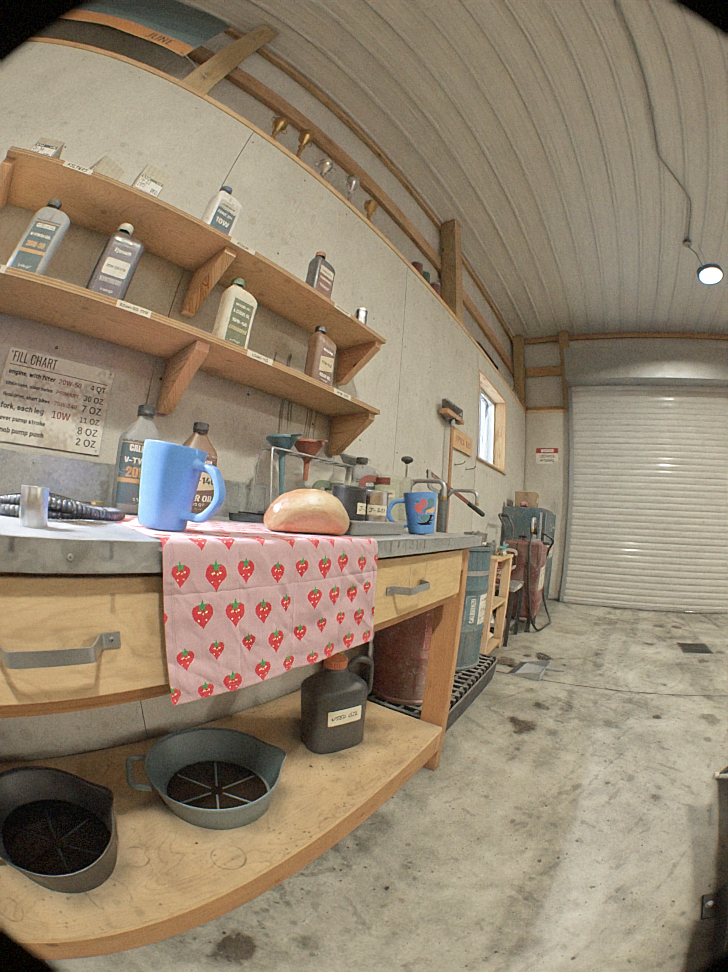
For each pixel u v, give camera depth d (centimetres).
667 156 113.6
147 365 78.2
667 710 123.1
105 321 57.6
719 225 149.2
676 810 55.8
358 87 123.7
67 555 23.2
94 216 49.9
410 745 94.5
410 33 74.5
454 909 42.0
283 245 111.3
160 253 72.2
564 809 75.4
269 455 116.3
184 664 32.2
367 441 161.7
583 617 323.7
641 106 81.4
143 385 78.0
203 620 34.7
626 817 62.6
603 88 81.6
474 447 280.2
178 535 37.9
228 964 17.7
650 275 261.5
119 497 59.2
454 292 255.7
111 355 69.1
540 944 24.6
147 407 63.9
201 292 80.2
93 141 40.9
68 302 46.7
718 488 298.6
